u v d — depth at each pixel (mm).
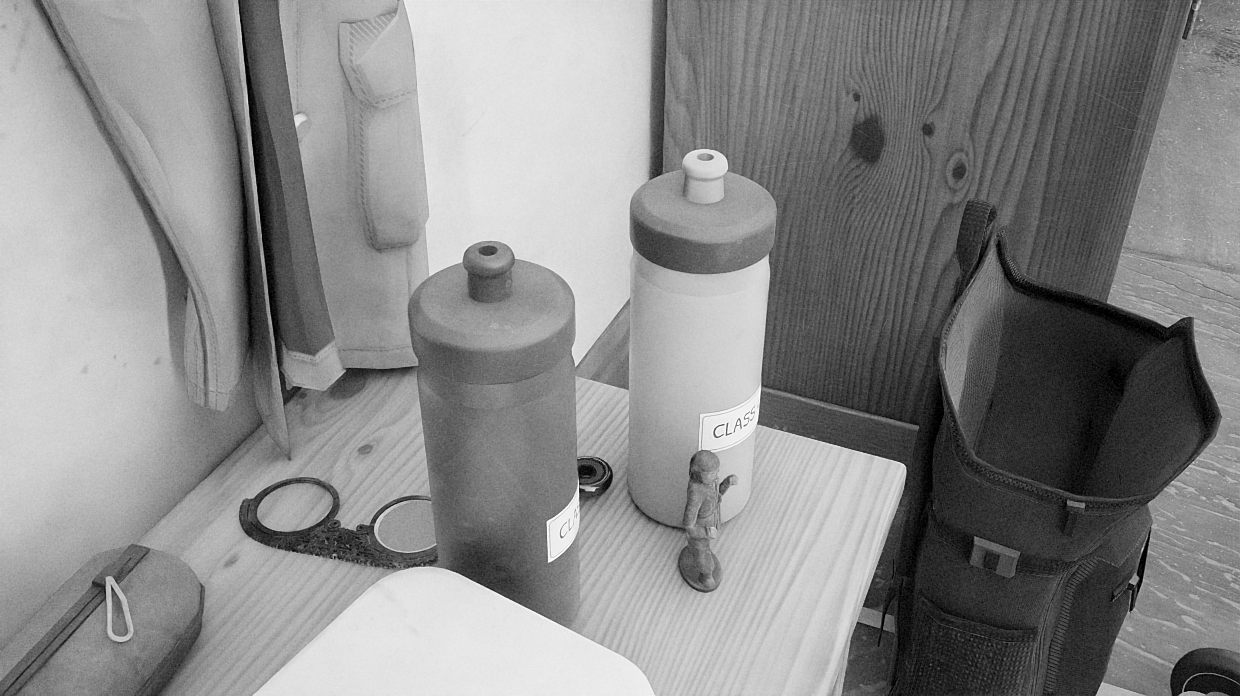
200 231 551
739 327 559
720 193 544
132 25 501
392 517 638
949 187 1150
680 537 626
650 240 538
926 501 992
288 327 588
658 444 601
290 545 617
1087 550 929
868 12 1091
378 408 713
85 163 569
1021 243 1151
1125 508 884
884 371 1292
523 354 465
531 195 1038
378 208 647
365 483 659
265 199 560
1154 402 1002
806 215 1228
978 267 954
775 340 1327
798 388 1350
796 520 637
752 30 1145
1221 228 1829
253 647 566
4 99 519
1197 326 1614
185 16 509
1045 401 1209
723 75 1182
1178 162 2007
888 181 1172
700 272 535
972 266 920
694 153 543
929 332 1244
